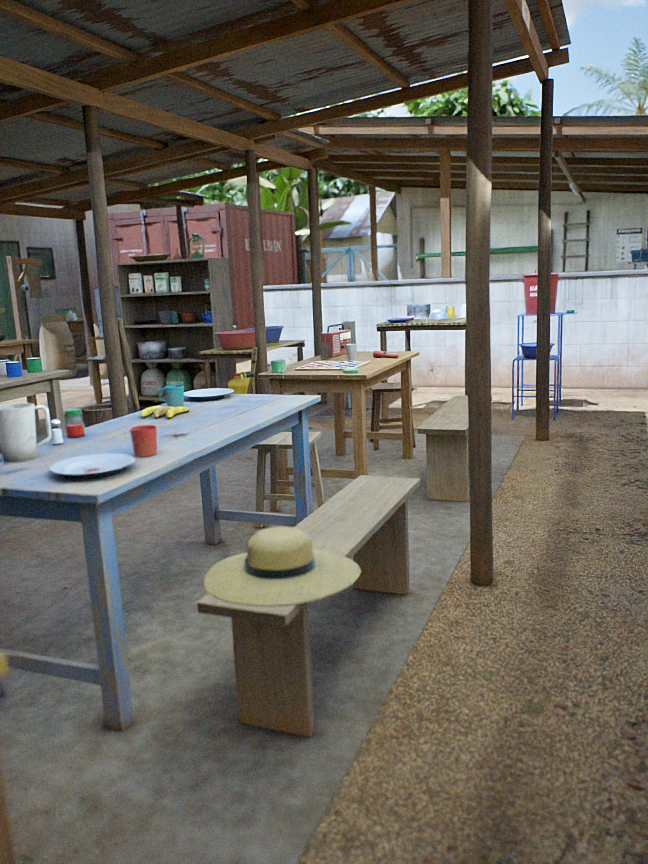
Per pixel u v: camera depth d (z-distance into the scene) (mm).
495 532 3649
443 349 8191
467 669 2411
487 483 2956
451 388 8159
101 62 4224
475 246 2771
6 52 3911
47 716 2249
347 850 1676
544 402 5458
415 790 1860
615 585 2981
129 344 7851
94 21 3684
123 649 2146
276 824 1760
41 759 2045
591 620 2703
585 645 2528
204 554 3525
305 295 8646
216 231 12791
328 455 5357
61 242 14364
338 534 2423
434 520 3854
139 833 1752
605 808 1768
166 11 3649
